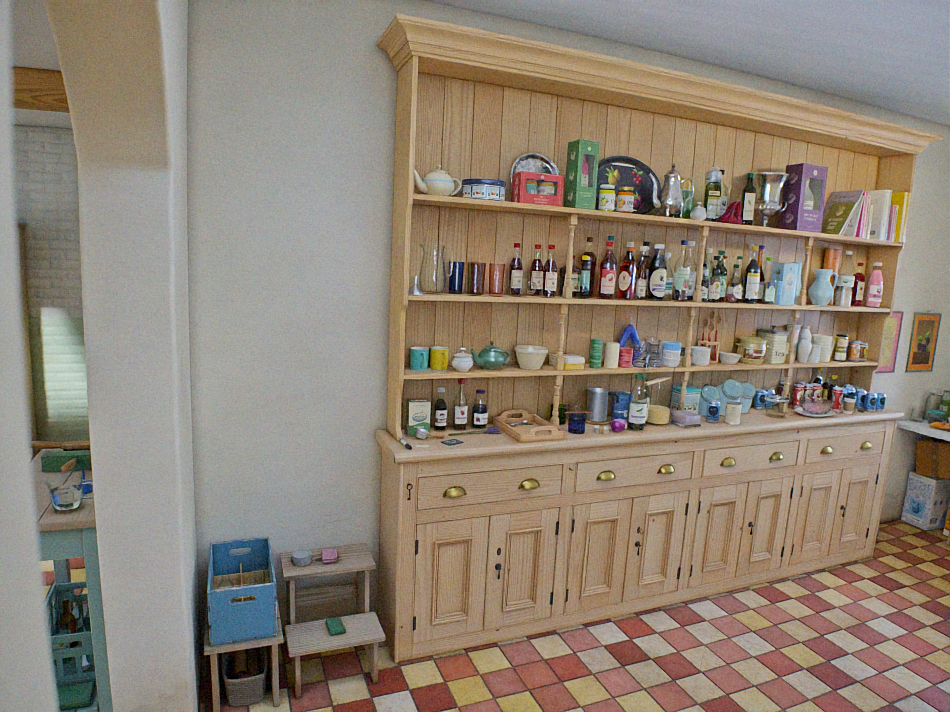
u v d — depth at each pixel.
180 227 1.978
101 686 1.986
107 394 1.746
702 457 3.034
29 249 4.528
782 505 3.323
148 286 1.741
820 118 3.036
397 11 2.457
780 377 3.588
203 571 2.539
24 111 3.903
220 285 2.383
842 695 2.449
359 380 2.657
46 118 4.124
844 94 3.382
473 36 2.267
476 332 2.802
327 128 2.435
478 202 2.473
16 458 0.449
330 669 2.505
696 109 2.850
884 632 2.909
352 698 2.343
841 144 3.358
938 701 2.406
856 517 3.619
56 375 4.736
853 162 3.536
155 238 1.727
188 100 2.232
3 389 0.426
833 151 3.457
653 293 2.921
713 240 3.227
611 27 2.667
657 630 2.894
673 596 3.123
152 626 1.899
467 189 2.527
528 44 2.346
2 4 0.411
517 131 2.715
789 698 2.430
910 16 2.287
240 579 2.440
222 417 2.468
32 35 2.428
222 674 2.256
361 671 2.505
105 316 1.711
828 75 3.083
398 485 2.446
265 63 2.308
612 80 2.573
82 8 1.302
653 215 3.058
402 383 2.530
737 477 3.151
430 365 2.692
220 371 2.436
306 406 2.590
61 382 4.759
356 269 2.573
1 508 0.415
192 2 2.179
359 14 2.405
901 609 3.122
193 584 2.249
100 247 1.678
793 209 3.173
